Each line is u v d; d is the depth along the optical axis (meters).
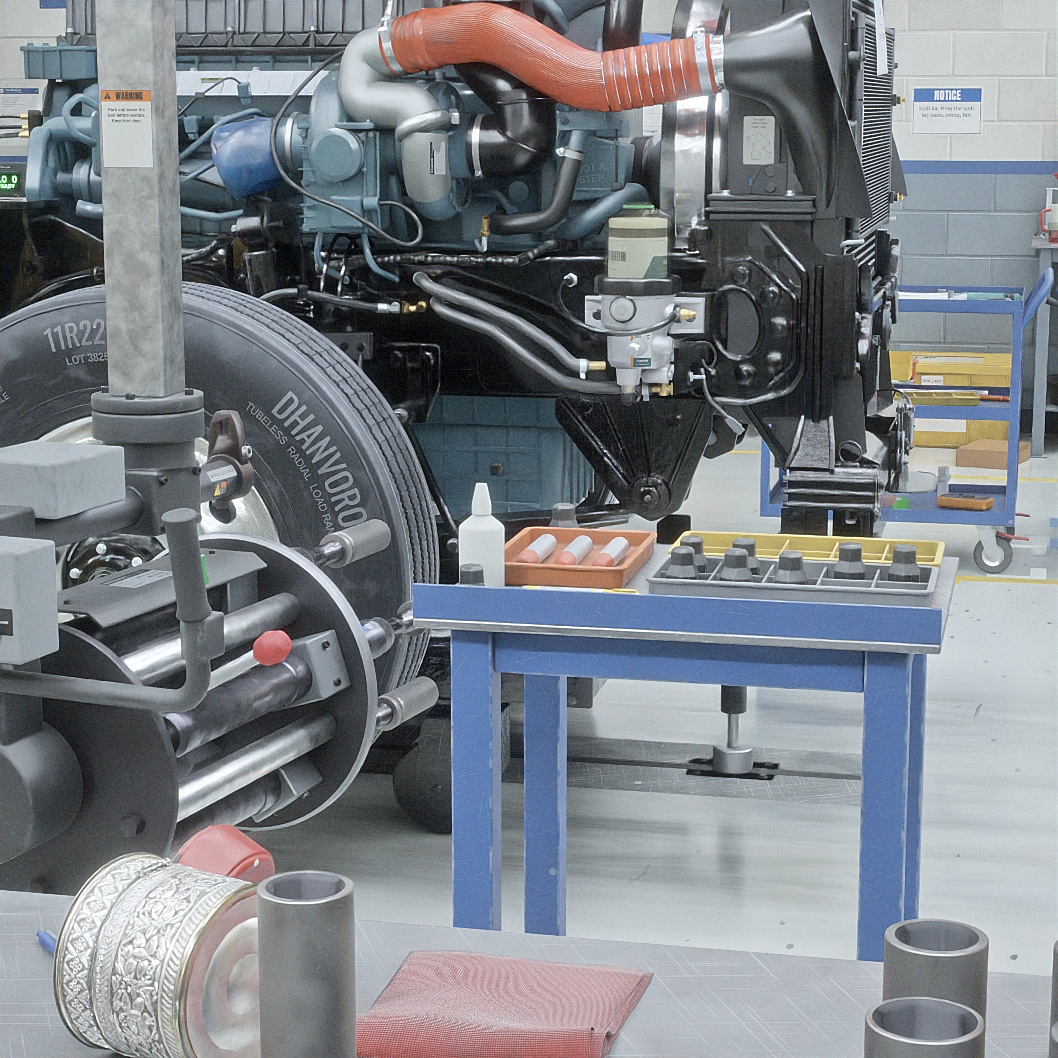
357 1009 1.477
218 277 4.657
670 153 4.486
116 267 2.990
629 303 4.265
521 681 4.523
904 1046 1.031
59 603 2.918
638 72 4.274
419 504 4.082
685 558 2.685
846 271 4.371
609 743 5.310
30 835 2.752
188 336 3.964
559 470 4.888
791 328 4.439
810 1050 1.412
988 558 7.236
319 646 3.197
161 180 2.969
